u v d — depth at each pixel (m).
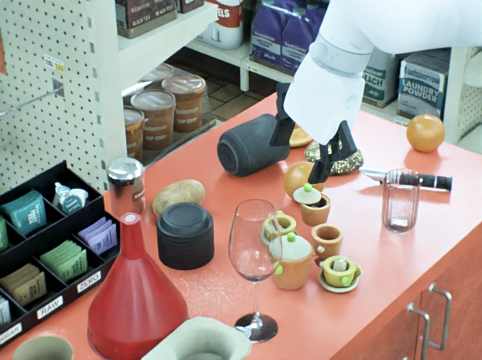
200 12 2.082
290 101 1.410
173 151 2.198
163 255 1.742
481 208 1.887
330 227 1.773
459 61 3.321
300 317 1.632
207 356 1.552
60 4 1.893
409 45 1.234
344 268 1.690
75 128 2.034
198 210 1.749
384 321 1.665
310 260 1.666
